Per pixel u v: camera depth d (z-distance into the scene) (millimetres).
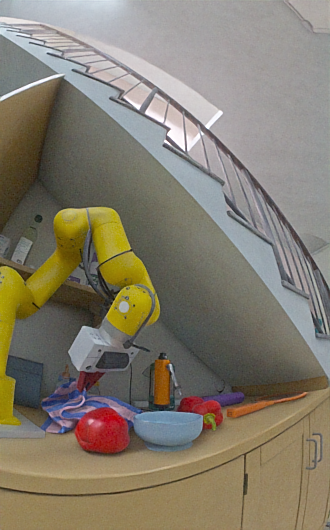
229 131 1914
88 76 561
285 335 624
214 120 1836
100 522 92
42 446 167
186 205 556
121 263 381
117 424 227
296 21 696
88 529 78
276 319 609
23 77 522
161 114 3214
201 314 779
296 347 627
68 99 516
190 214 566
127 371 739
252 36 959
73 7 609
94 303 417
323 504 258
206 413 368
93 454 190
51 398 330
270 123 1763
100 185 673
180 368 887
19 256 554
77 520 82
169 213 599
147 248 727
